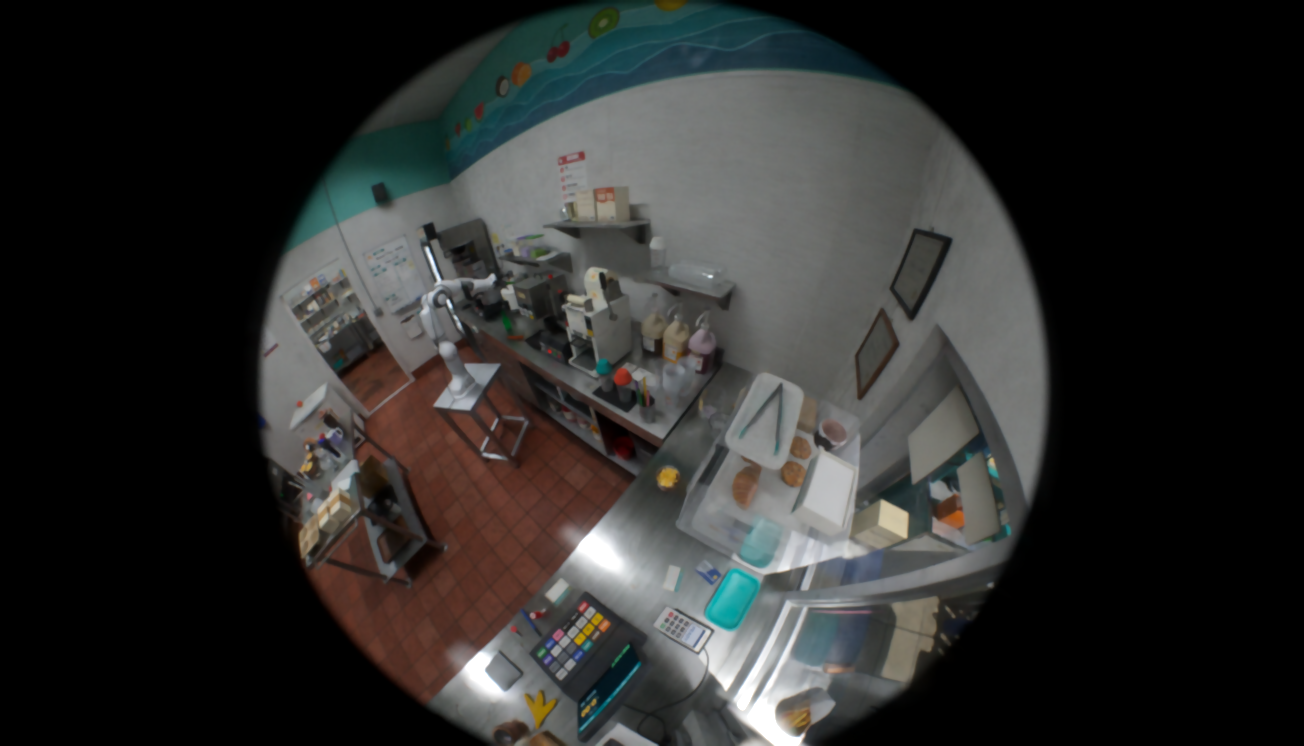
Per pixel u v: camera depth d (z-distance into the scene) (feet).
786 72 1.300
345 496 2.240
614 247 4.700
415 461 6.043
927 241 1.265
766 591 2.039
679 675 1.449
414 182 5.261
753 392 2.095
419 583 3.493
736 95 1.825
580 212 3.829
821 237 2.575
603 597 2.061
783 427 1.840
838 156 1.764
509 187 5.081
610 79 2.230
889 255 2.120
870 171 1.648
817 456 1.483
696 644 1.619
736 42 1.218
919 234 1.416
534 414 7.729
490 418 7.545
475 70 2.505
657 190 3.430
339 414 5.074
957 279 0.869
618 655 1.435
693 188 3.118
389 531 3.616
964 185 0.627
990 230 0.489
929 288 1.232
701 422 3.809
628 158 3.238
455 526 4.812
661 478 2.952
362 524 4.059
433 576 3.739
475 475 5.978
